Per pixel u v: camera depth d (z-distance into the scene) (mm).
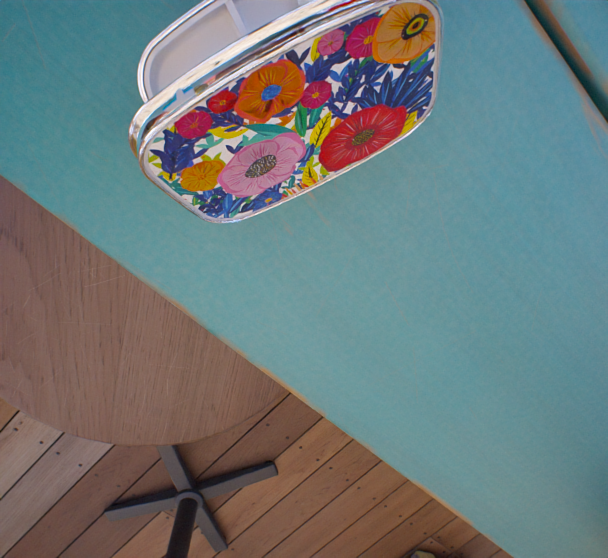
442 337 139
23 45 100
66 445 1286
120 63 103
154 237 119
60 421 385
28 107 105
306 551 1540
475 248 129
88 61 102
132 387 381
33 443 1273
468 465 160
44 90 104
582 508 174
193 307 128
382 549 1571
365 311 133
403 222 124
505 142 118
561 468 165
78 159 110
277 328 133
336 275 128
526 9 107
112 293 349
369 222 123
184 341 370
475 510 170
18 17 98
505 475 164
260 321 131
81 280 343
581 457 164
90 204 114
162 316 360
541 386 150
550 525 177
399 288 131
